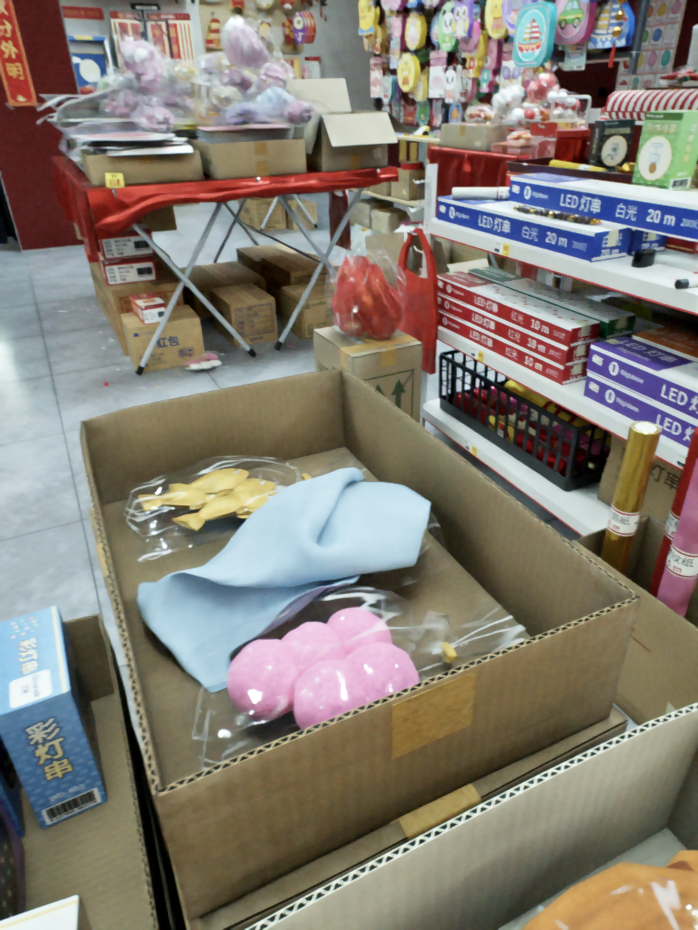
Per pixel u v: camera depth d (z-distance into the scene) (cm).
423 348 193.6
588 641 35.3
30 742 56.4
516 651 32.8
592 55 330.1
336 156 256.4
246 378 266.2
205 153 246.2
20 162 461.0
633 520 114.2
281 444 68.0
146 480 63.3
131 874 58.0
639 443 106.8
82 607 149.3
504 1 353.2
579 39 321.6
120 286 282.0
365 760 31.6
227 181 240.7
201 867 29.8
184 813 27.6
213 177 244.6
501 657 32.5
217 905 31.8
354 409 66.3
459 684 31.9
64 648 60.1
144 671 44.5
